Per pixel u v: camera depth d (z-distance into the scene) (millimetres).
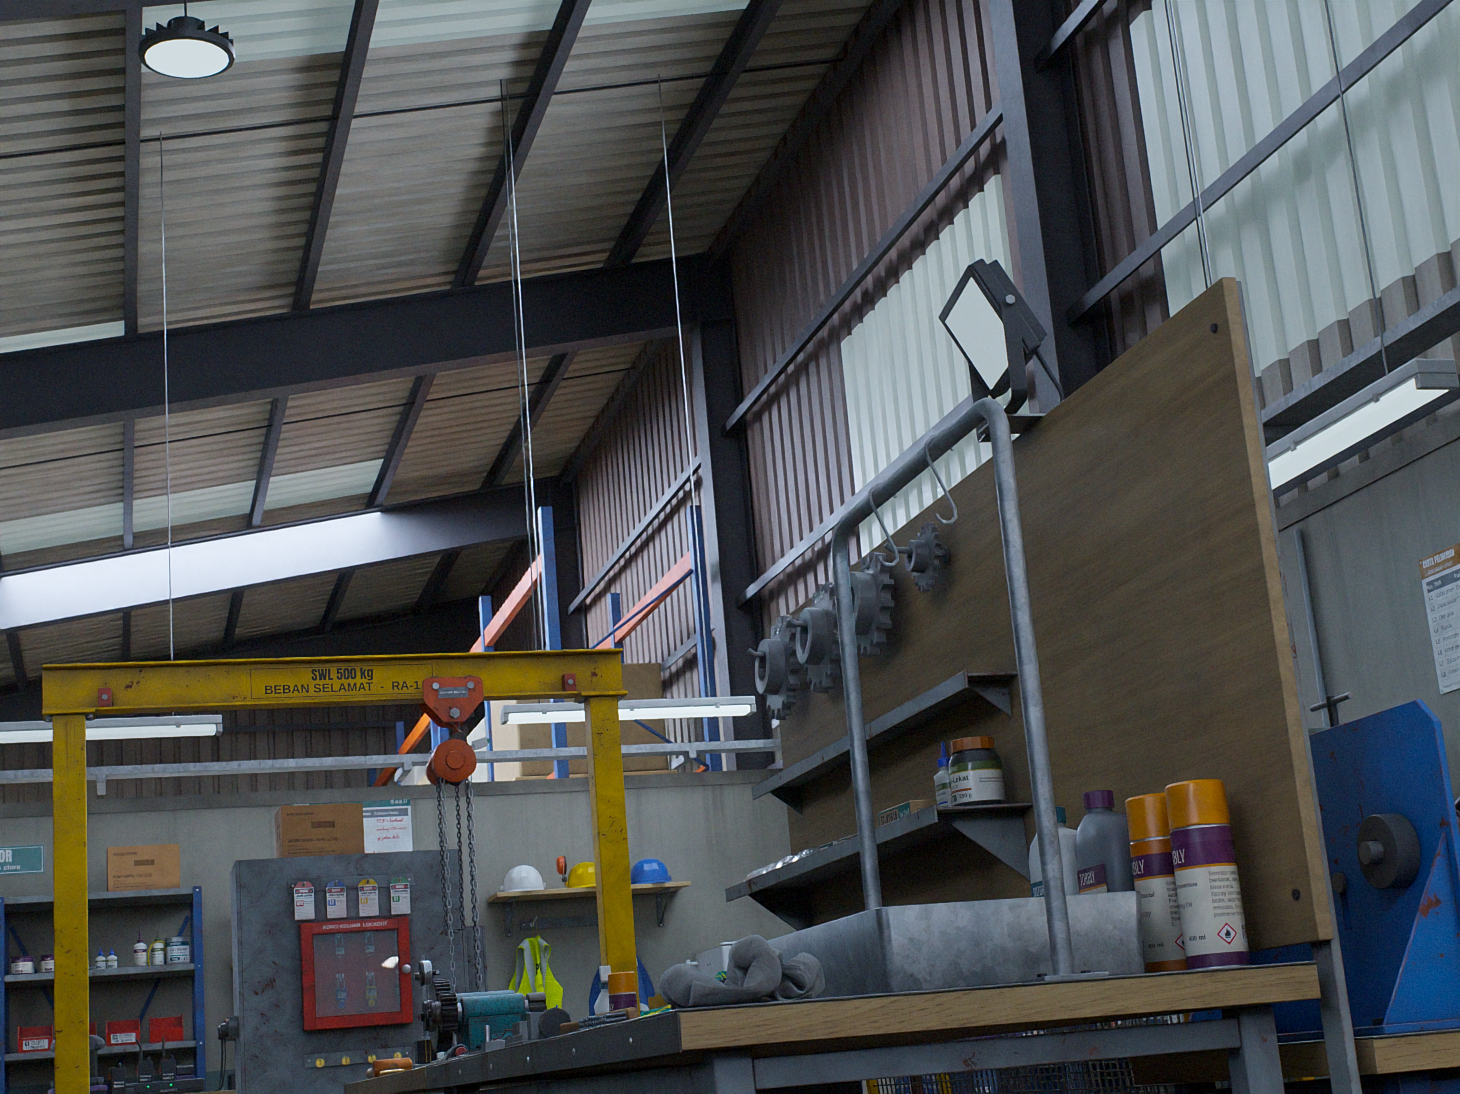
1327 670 6599
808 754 3871
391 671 7209
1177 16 8042
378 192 11987
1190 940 2296
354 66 10024
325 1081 8451
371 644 22643
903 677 3400
